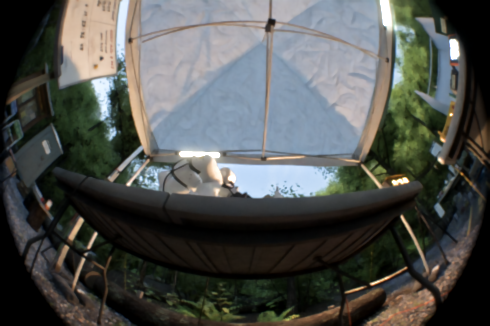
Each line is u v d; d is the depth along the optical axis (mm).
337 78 1409
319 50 1326
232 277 582
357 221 257
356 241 403
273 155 1784
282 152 1707
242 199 259
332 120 1746
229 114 1722
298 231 259
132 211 278
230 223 268
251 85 1684
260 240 246
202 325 495
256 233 259
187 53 1310
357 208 235
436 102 512
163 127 1682
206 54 1430
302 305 2067
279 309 2028
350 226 250
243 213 233
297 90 1710
